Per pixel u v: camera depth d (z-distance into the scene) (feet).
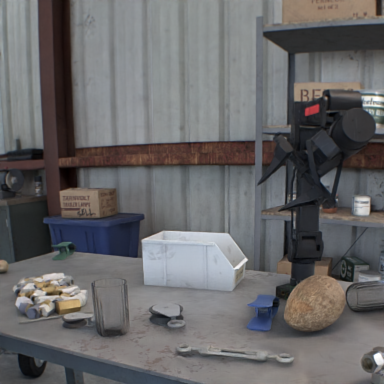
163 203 10.895
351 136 2.402
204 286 3.735
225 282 3.684
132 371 2.602
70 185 11.966
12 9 11.221
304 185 3.522
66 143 11.590
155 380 2.541
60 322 3.016
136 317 3.106
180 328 2.905
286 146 2.607
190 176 10.339
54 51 10.565
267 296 3.029
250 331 2.849
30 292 3.311
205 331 2.853
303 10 6.297
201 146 9.974
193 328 2.904
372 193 8.650
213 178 10.099
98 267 4.536
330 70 8.274
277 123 9.073
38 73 11.454
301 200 2.632
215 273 3.683
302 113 3.329
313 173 2.589
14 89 11.985
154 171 10.725
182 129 10.127
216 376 2.269
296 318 2.697
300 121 3.381
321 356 2.483
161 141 10.423
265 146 9.326
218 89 9.407
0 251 11.717
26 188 12.840
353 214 6.965
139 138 10.635
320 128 3.434
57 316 3.089
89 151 11.395
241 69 9.056
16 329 2.891
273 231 9.836
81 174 11.752
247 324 2.968
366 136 2.405
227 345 2.641
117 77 10.518
